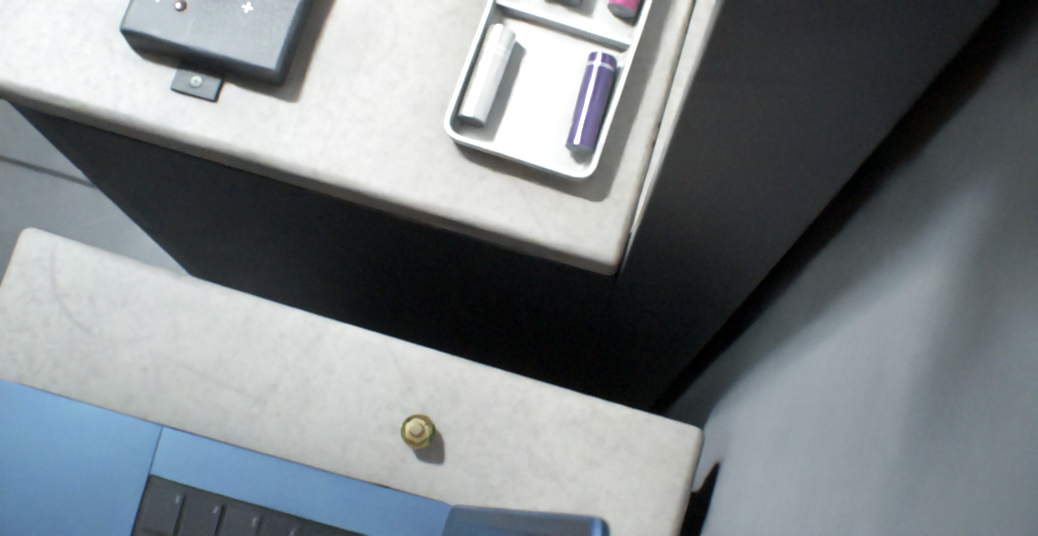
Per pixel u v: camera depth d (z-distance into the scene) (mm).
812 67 360
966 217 322
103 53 663
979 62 352
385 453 619
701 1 672
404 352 630
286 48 645
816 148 416
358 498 598
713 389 766
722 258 571
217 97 658
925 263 351
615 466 618
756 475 526
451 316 912
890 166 436
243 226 822
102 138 701
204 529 594
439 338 1024
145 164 732
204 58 647
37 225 1568
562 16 666
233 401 624
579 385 1046
